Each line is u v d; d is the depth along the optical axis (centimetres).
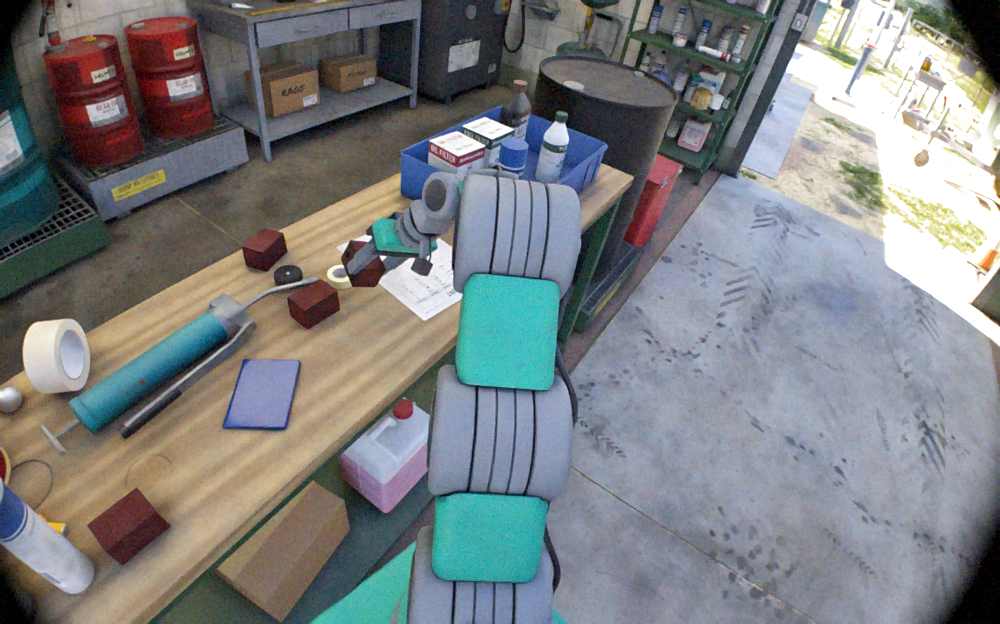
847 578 155.9
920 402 226.4
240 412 72.9
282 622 114.9
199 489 63.9
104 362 76.0
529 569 36.5
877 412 217.4
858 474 189.7
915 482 189.4
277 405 74.8
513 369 35.7
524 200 36.0
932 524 174.3
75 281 207.8
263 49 323.0
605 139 180.2
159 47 227.4
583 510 165.5
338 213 115.7
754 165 414.1
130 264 221.0
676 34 325.8
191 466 66.1
